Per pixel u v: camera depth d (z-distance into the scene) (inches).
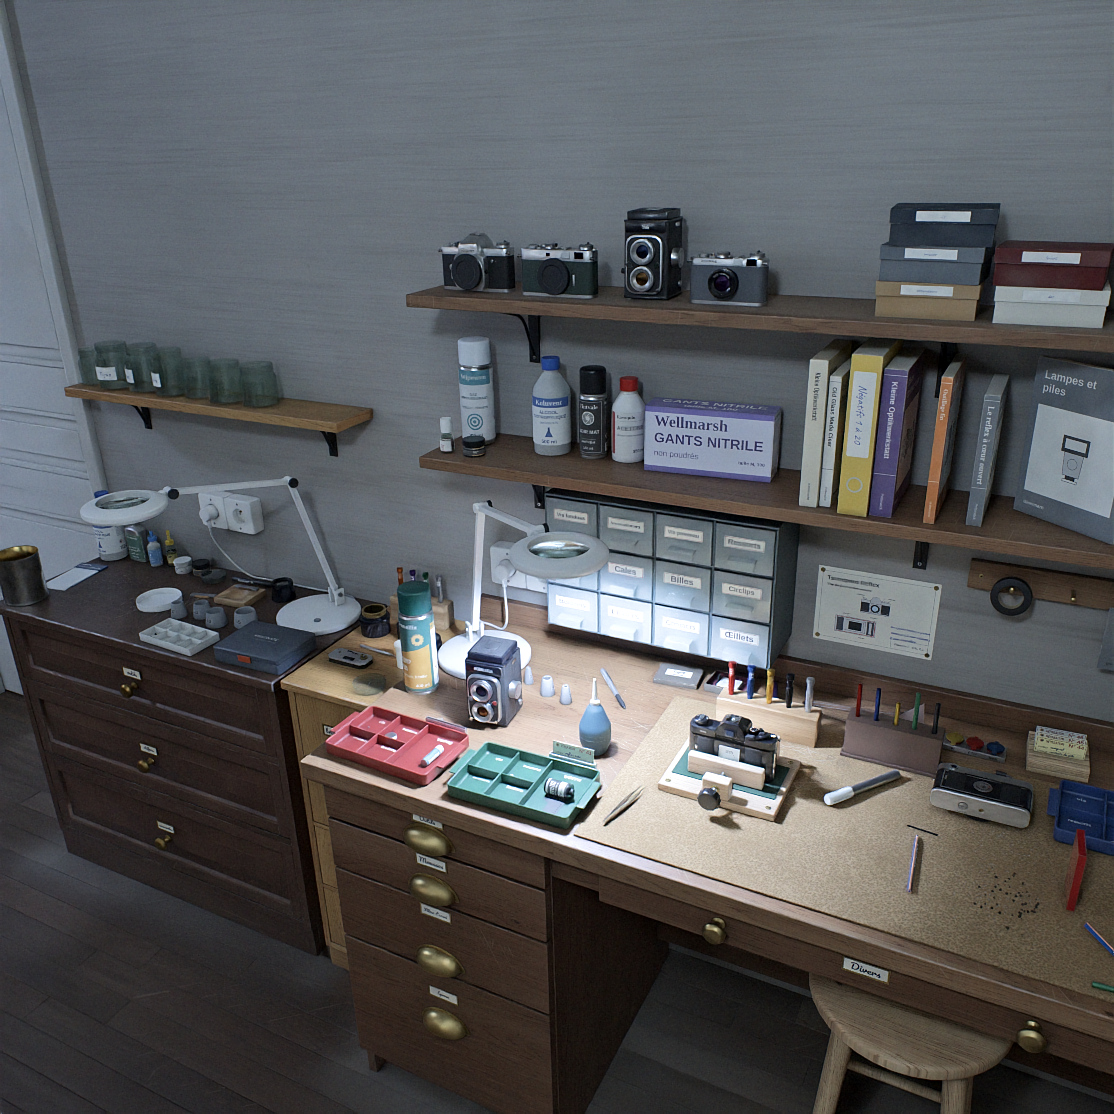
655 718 71.24
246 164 81.54
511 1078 71.32
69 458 113.11
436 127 72.61
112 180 88.84
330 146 77.28
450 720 71.70
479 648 69.87
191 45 79.76
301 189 79.97
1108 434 54.93
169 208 87.00
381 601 92.60
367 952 73.75
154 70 82.33
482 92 70.03
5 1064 82.26
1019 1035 49.28
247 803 88.42
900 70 57.89
